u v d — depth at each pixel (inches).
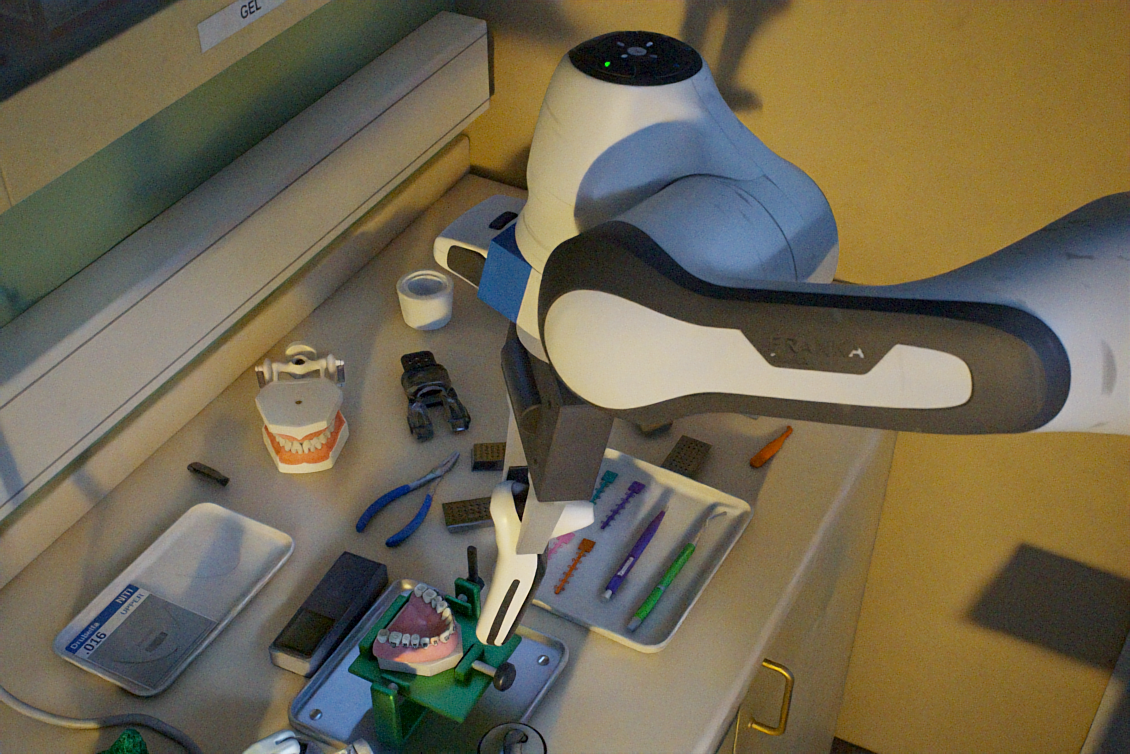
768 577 48.74
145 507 50.93
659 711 44.36
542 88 63.86
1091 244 22.82
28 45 29.46
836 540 59.00
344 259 60.80
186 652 45.68
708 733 43.80
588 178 29.06
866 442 54.12
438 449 53.48
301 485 51.90
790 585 48.53
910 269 60.33
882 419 24.21
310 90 55.46
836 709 77.58
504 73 64.37
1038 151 54.49
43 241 45.07
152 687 44.59
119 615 46.83
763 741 58.35
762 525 50.64
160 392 52.78
